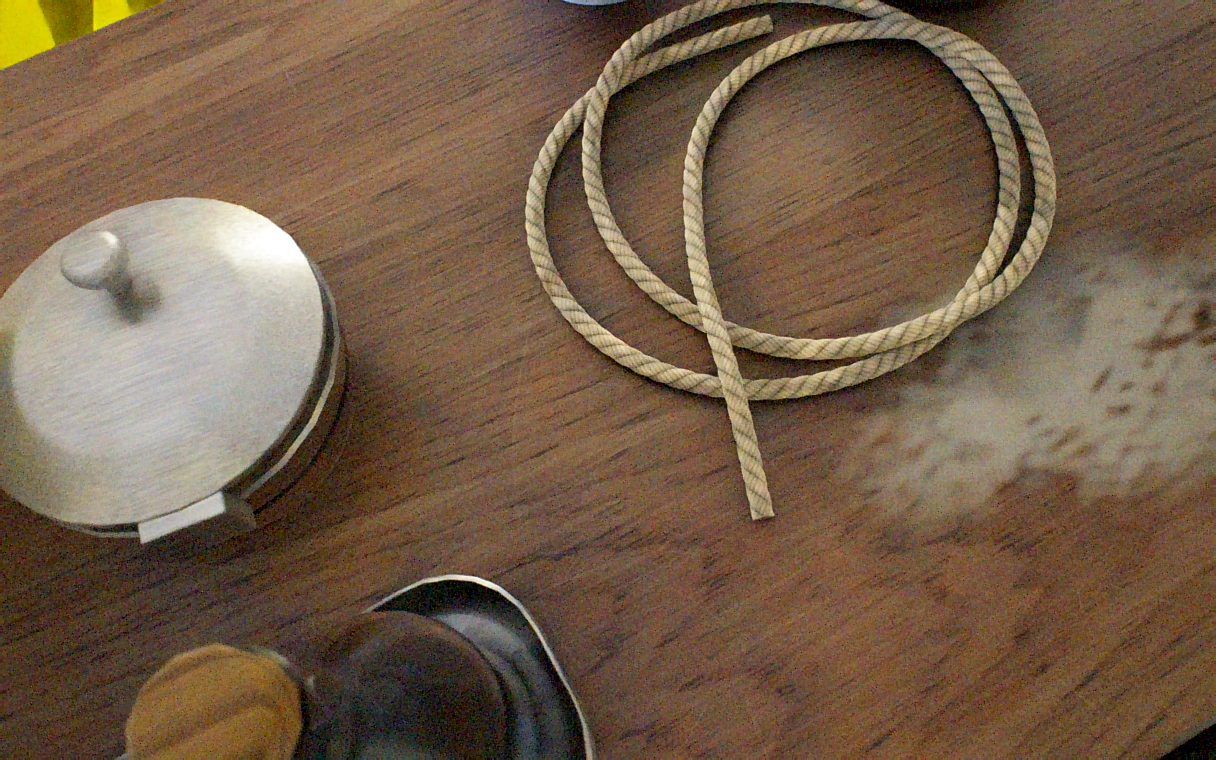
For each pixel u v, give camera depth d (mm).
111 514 244
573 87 372
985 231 333
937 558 287
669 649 281
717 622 283
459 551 297
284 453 259
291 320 262
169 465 245
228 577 299
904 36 362
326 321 268
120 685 287
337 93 378
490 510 302
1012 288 313
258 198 359
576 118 358
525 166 358
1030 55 364
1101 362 309
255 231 276
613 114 365
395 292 338
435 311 334
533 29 386
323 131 371
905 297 324
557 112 367
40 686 288
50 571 303
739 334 315
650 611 286
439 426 315
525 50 381
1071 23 370
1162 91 353
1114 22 368
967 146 349
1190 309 316
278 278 268
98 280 250
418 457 311
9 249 357
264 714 136
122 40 398
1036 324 317
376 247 347
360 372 326
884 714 270
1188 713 265
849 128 355
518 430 313
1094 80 358
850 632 280
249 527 260
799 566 289
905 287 326
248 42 393
